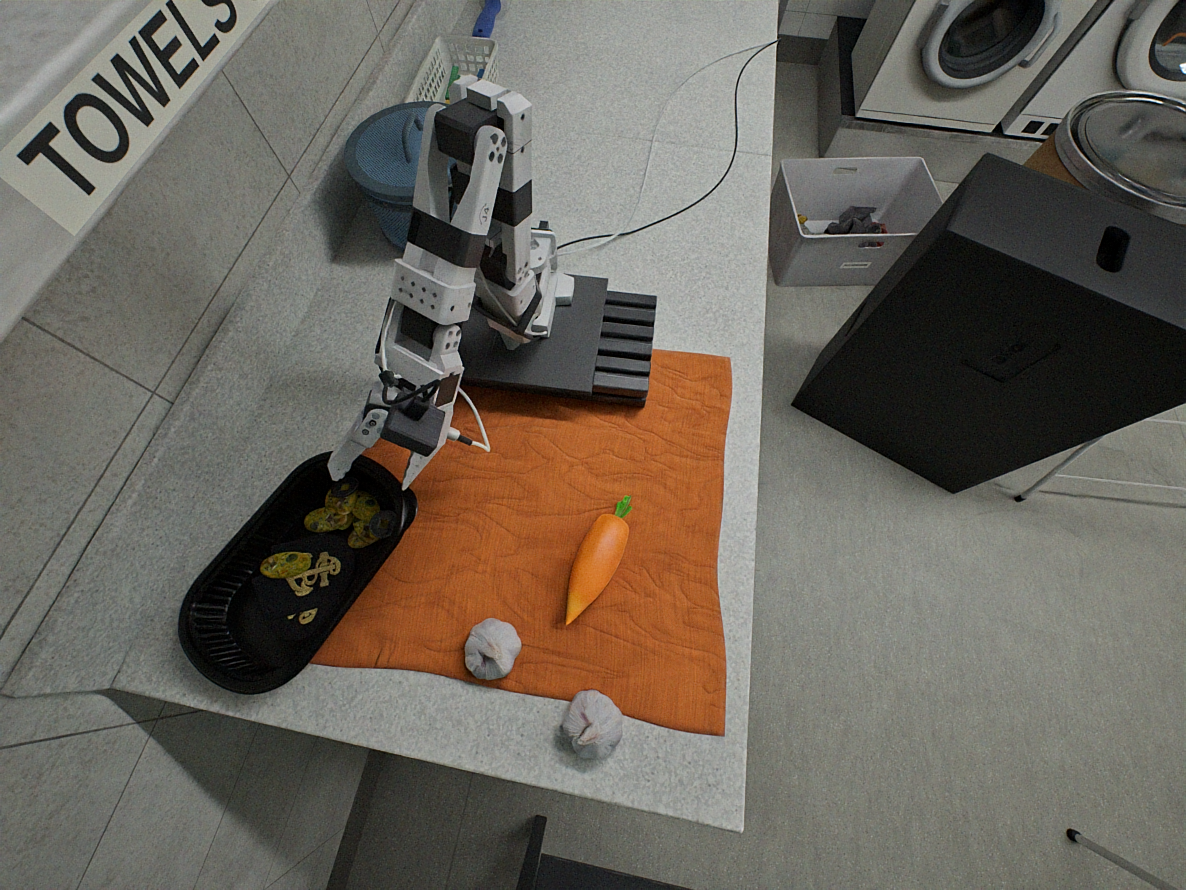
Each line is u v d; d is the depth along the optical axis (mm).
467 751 417
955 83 1621
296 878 861
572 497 509
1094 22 1461
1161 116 1143
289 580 470
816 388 1427
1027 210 908
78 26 96
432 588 472
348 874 1074
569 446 533
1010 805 1132
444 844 1103
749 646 451
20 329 343
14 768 387
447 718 427
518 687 436
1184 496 1437
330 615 425
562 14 882
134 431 437
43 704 400
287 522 493
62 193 96
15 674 371
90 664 415
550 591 470
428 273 343
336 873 1010
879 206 1835
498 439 536
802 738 1187
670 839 1106
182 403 466
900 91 1711
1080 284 836
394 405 328
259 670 432
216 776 616
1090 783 1149
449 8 836
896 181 1742
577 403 555
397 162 563
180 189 440
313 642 416
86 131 98
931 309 1027
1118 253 886
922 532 1394
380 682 439
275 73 522
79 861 455
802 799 1137
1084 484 1452
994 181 940
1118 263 867
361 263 641
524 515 501
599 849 1099
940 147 1863
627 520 499
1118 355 886
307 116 578
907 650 1267
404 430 320
